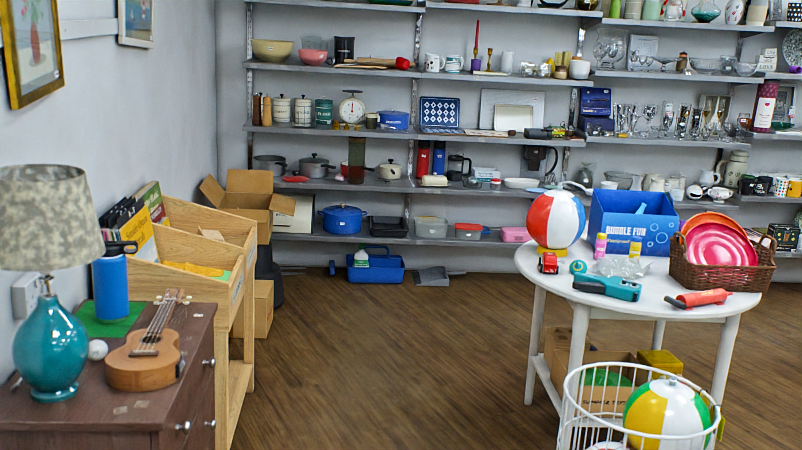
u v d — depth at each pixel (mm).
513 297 4566
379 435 3007
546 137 4426
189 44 3734
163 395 1768
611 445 2133
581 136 4517
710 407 2170
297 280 4628
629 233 2991
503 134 4450
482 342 3914
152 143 3092
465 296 4534
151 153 3081
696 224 2815
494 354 3784
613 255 3000
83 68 2272
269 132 4622
